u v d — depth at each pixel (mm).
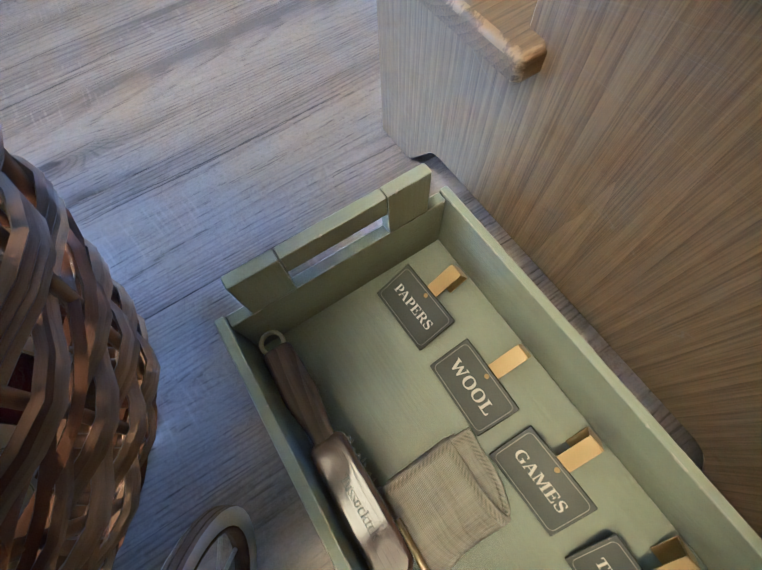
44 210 150
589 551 291
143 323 265
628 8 174
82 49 576
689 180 191
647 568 296
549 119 247
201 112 516
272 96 521
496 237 423
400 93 399
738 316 207
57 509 143
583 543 304
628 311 278
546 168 273
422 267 401
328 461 287
